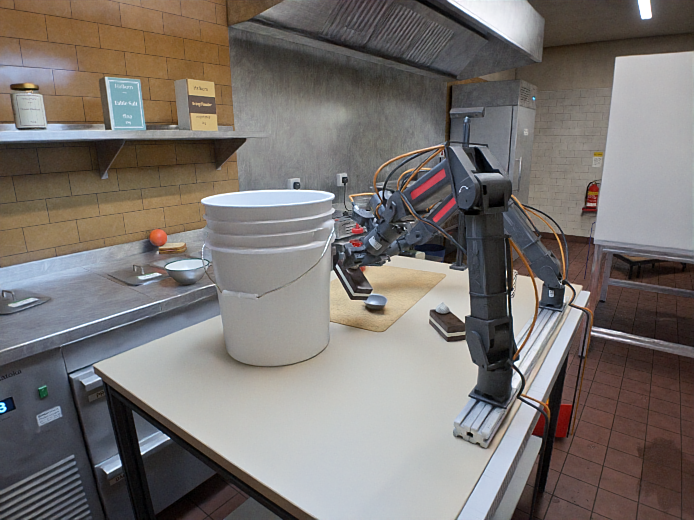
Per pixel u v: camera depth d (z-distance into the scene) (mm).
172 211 2042
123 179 1827
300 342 930
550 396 1525
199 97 1751
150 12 1793
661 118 2130
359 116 3114
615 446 1872
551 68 5560
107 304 1292
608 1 3664
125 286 1466
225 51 2130
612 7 3825
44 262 1610
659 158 2177
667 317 3270
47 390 1104
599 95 5284
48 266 1624
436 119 4102
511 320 708
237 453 661
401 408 773
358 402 794
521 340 977
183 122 1750
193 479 1525
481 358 714
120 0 1685
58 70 1553
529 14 3144
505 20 2749
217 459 669
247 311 890
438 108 4101
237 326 915
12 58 1428
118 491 1289
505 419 733
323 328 980
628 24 4358
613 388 2333
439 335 1070
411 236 1309
